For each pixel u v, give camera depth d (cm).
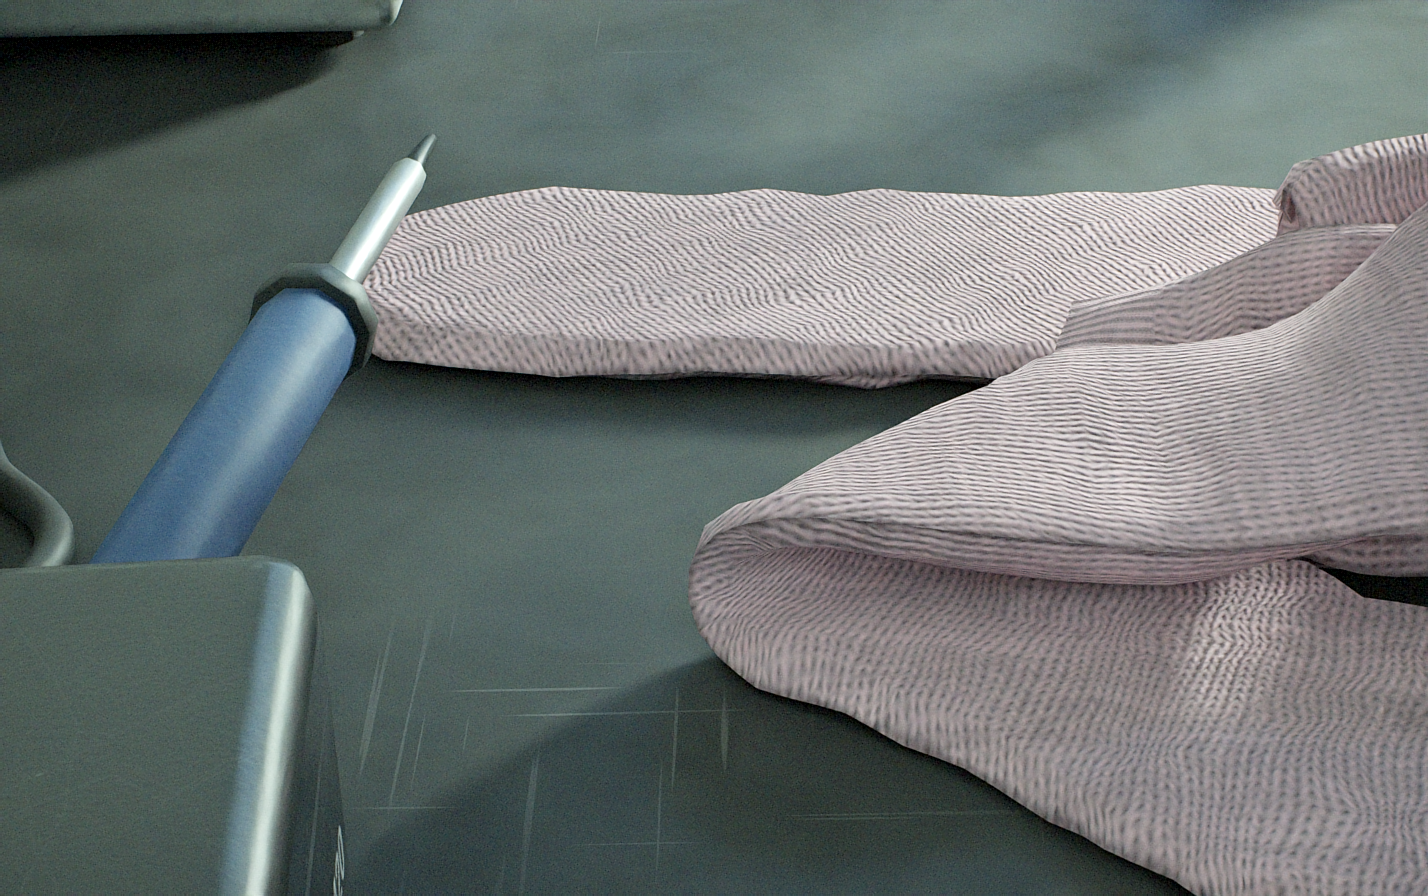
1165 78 75.0
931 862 46.9
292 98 75.4
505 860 47.3
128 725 32.0
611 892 46.5
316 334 51.2
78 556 55.9
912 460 51.4
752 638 51.4
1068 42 77.3
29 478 57.2
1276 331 54.4
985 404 52.8
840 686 50.4
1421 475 50.1
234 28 77.2
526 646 52.7
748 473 57.9
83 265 67.1
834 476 51.1
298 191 70.3
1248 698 49.1
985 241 64.8
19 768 31.4
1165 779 47.1
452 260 64.6
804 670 50.7
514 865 47.2
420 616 53.7
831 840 47.5
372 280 63.9
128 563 35.2
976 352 60.4
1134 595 51.9
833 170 70.5
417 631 53.2
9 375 62.4
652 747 49.9
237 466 47.3
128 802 30.8
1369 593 53.5
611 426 59.7
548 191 67.6
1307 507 49.9
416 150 59.3
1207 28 77.9
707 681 51.6
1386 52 76.2
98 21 77.0
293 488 57.9
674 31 78.7
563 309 62.4
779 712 50.7
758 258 64.3
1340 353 52.5
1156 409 52.8
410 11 80.6
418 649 52.7
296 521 56.8
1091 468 51.3
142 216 69.3
